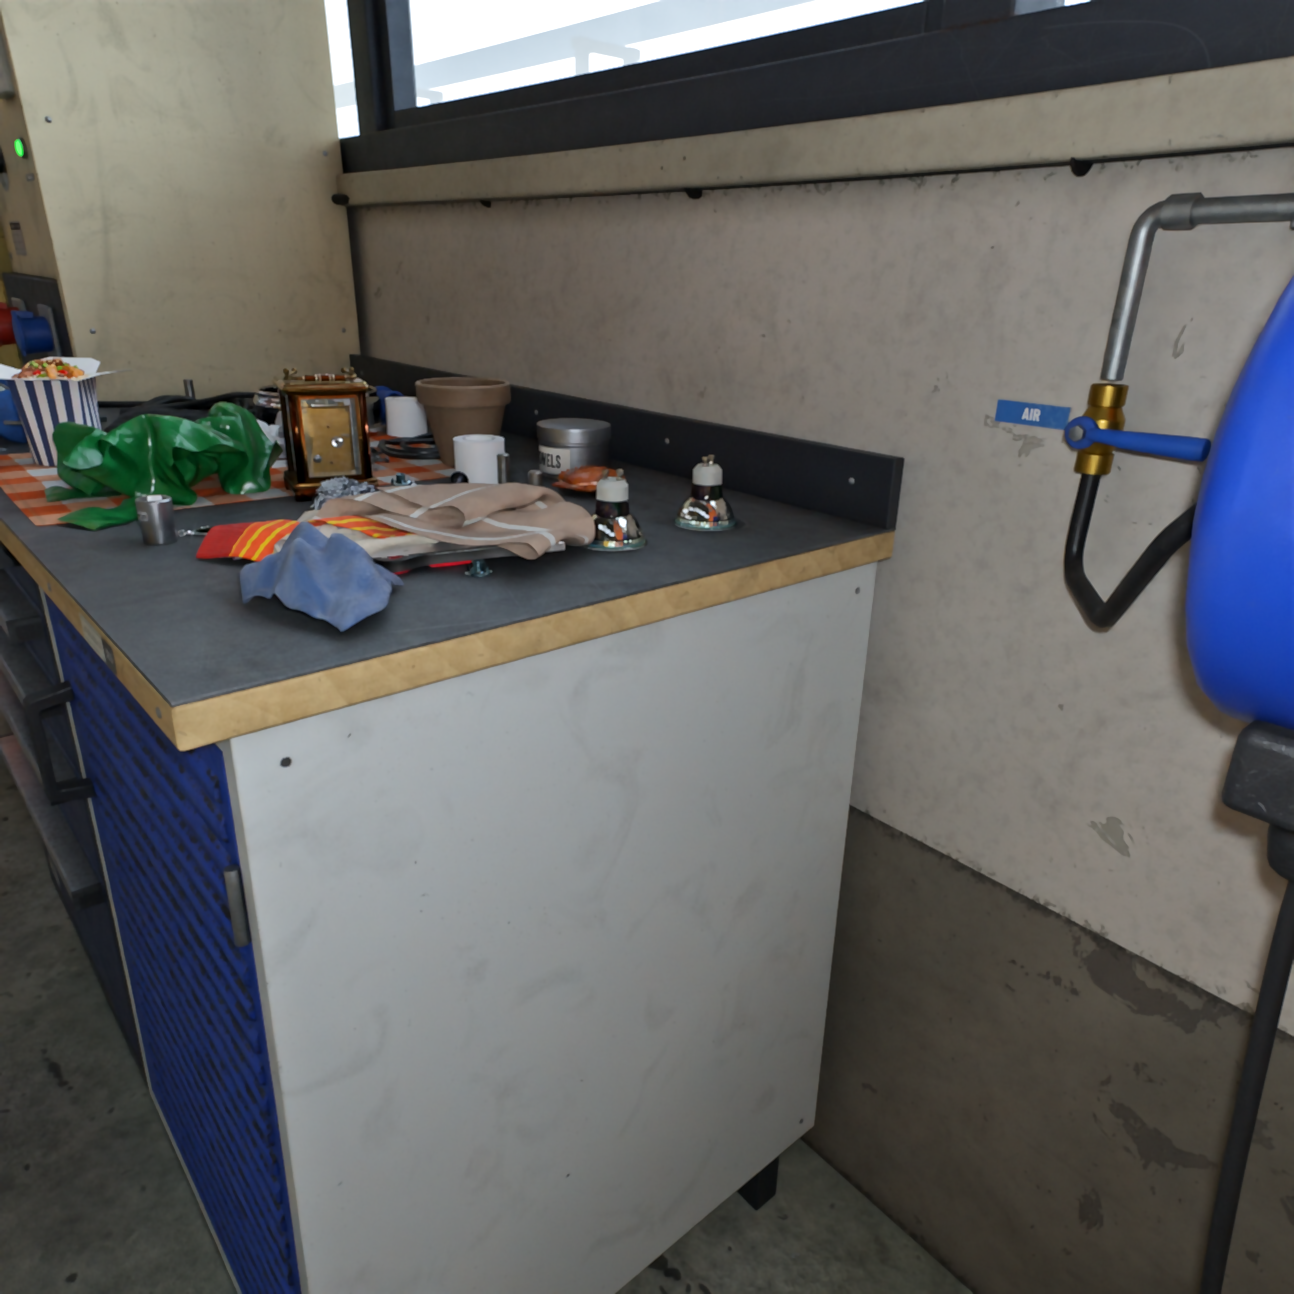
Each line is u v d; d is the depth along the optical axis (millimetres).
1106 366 764
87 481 955
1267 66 655
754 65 1020
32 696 992
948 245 887
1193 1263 938
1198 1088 891
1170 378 770
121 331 1554
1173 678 821
